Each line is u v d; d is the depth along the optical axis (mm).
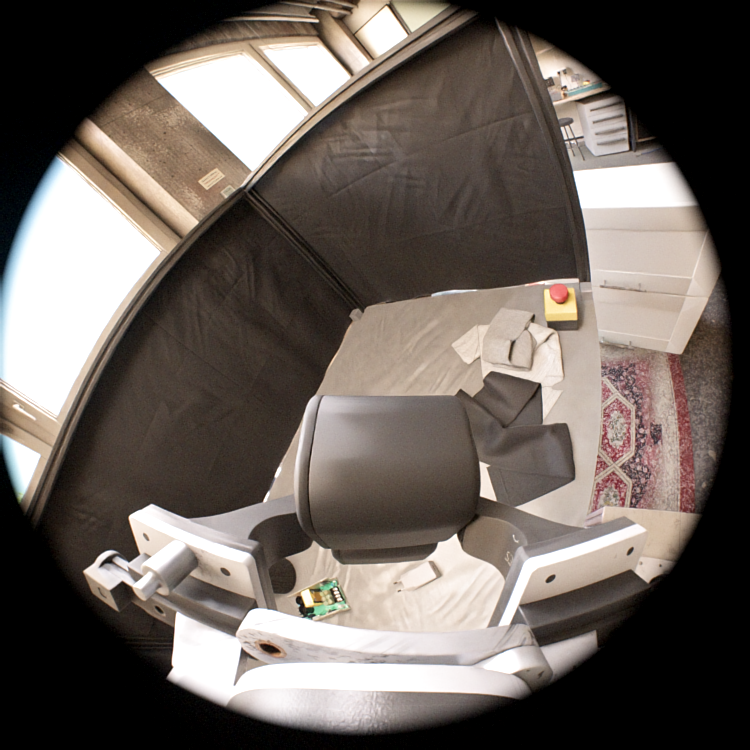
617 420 787
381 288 816
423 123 334
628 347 850
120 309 1030
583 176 642
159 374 495
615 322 859
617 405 816
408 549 136
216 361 601
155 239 1132
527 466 355
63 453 286
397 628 297
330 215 623
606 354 959
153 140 777
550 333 431
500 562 75
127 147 692
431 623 278
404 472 87
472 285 646
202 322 572
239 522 77
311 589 397
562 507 283
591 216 587
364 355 779
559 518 276
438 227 540
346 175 505
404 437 97
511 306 553
